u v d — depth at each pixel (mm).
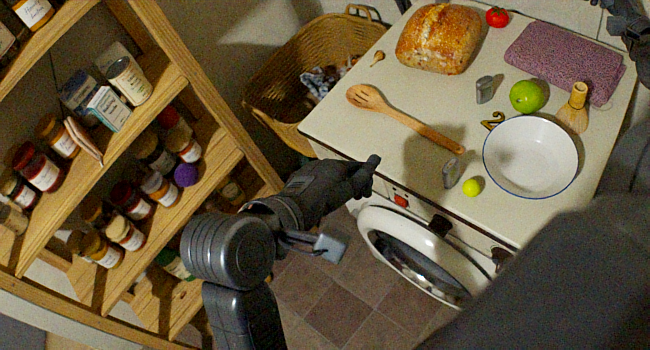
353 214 1127
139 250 1103
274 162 1815
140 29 1036
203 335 1573
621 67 703
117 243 1144
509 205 651
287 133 1242
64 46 926
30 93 901
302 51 1467
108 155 871
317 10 1596
